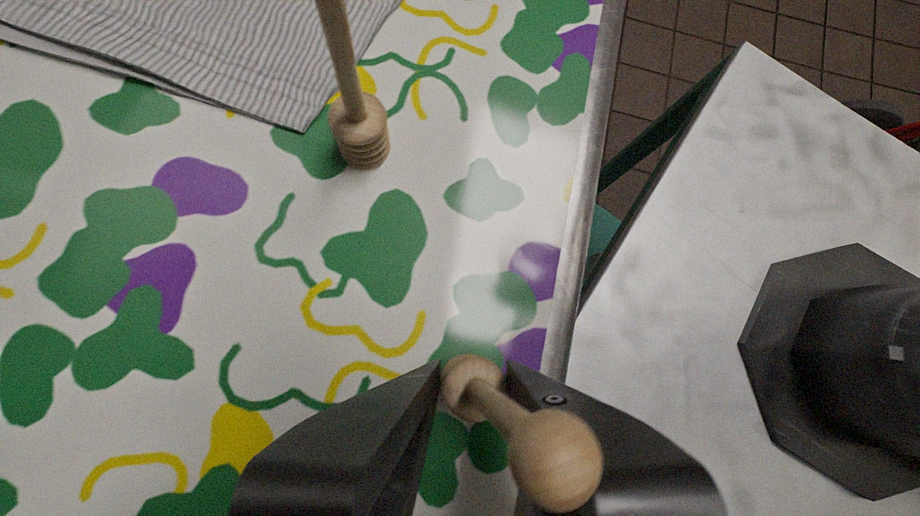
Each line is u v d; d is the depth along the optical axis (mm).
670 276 377
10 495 137
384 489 102
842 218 406
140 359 148
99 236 154
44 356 145
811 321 363
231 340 152
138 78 163
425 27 184
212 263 157
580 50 190
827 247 398
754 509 346
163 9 170
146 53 161
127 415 144
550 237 172
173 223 158
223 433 146
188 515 141
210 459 144
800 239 397
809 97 429
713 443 353
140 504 140
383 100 176
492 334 162
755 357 361
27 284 149
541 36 190
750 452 354
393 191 169
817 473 357
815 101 429
